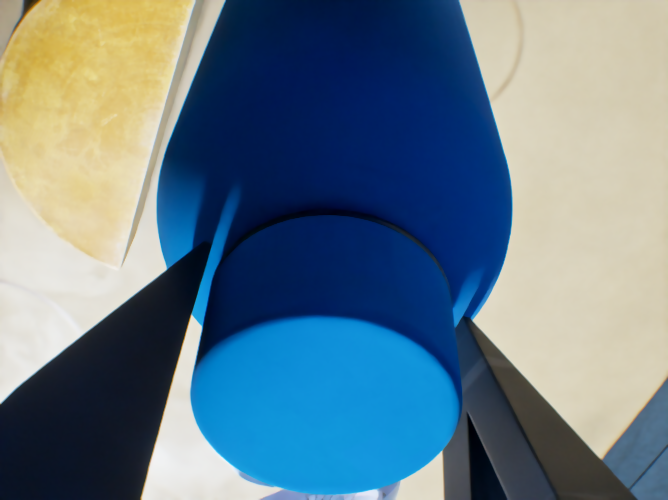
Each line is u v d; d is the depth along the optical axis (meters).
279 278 0.121
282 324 0.116
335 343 0.118
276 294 0.119
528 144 0.351
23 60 0.301
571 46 0.324
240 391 0.124
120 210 0.337
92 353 0.105
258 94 0.143
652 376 0.430
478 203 0.147
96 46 0.297
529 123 0.345
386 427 0.128
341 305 0.115
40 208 0.338
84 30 0.294
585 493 0.118
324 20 0.159
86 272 0.394
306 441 0.130
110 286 0.399
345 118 0.139
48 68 0.303
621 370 0.428
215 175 0.142
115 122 0.314
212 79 0.157
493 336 0.414
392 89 0.143
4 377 0.438
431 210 0.140
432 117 0.144
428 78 0.149
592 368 0.427
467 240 0.145
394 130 0.139
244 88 0.146
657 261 0.386
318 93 0.141
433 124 0.143
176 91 0.339
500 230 0.154
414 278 0.127
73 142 0.320
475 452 0.142
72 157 0.324
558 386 0.434
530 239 0.380
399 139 0.139
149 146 0.320
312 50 0.148
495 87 0.336
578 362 0.424
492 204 0.150
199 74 0.172
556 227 0.376
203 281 0.148
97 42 0.296
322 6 0.166
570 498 0.116
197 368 0.122
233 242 0.141
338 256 0.124
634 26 0.318
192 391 0.125
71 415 0.093
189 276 0.131
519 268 0.389
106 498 0.085
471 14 0.318
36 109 0.312
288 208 0.137
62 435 0.090
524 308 0.403
